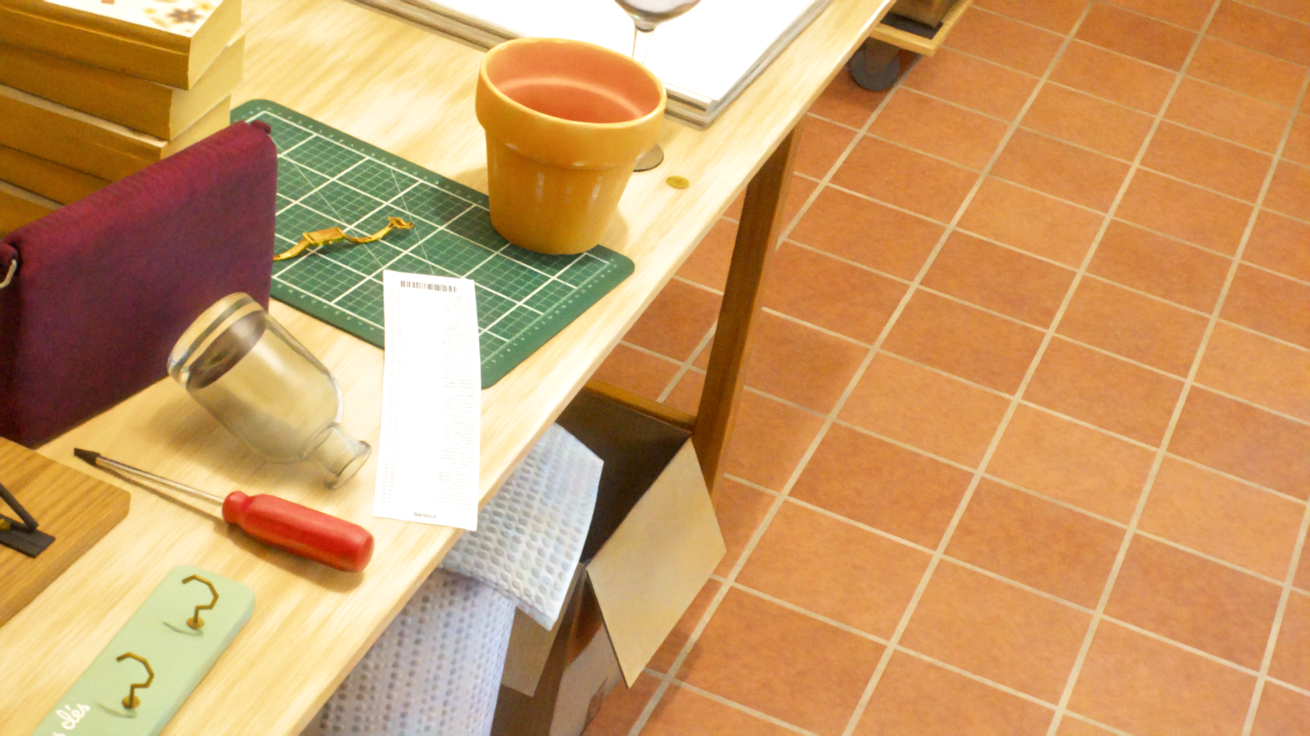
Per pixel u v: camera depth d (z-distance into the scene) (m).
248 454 1.677
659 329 3.375
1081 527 3.171
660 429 2.655
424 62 2.193
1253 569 3.164
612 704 2.725
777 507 3.085
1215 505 3.269
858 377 3.367
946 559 3.060
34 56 1.750
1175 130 4.188
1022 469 3.256
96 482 1.593
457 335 1.837
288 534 1.579
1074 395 3.431
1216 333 3.646
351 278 1.875
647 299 1.946
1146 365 3.533
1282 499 3.311
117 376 1.679
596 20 2.256
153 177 1.659
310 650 1.526
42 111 1.757
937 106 4.097
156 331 1.696
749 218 2.639
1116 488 3.259
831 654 2.866
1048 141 4.065
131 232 1.636
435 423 1.746
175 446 1.670
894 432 3.272
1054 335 3.555
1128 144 4.111
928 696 2.836
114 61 1.727
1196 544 3.187
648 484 2.693
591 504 2.175
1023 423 3.348
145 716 1.430
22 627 1.495
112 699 1.436
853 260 3.626
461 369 1.801
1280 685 2.974
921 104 4.092
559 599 2.079
